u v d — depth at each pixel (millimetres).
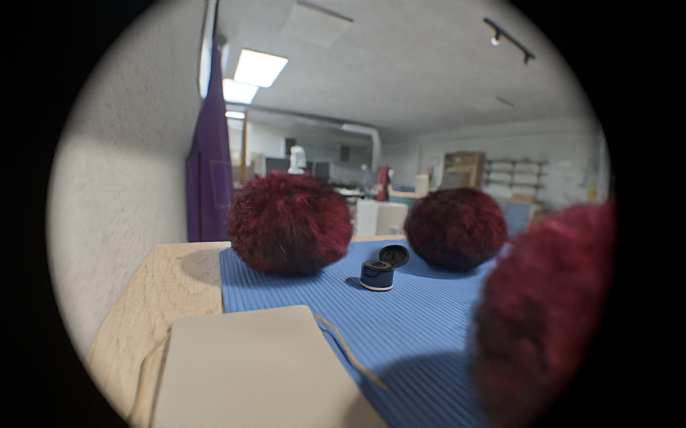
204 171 831
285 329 145
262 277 233
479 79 3261
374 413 95
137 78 222
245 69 3549
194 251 299
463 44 2451
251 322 150
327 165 7241
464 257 258
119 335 132
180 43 465
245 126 1372
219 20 2312
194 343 124
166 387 95
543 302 66
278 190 223
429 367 129
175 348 120
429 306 200
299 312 169
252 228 206
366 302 200
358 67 3380
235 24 2404
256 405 91
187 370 105
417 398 108
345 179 9470
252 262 226
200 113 731
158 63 303
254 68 3508
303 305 180
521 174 5019
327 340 148
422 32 2352
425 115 5483
